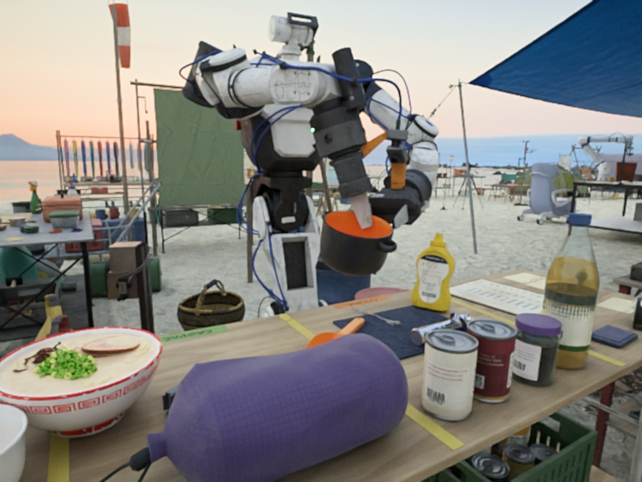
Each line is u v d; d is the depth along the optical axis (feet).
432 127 3.674
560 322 2.235
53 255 11.124
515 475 3.303
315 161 3.944
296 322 3.094
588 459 3.434
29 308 6.568
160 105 14.453
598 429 4.767
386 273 13.641
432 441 1.775
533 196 27.123
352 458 1.665
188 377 1.504
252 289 11.687
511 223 26.234
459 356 1.852
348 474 1.577
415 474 1.593
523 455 3.360
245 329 2.952
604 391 4.679
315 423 1.455
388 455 1.685
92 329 2.143
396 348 2.652
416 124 3.672
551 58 14.753
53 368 1.717
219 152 15.796
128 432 1.796
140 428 1.825
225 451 1.301
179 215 16.571
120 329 2.152
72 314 7.225
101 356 1.880
